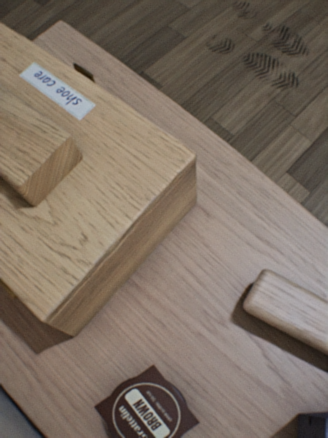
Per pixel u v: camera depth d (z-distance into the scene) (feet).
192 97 3.481
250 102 3.438
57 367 1.366
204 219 1.512
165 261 1.470
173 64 3.610
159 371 1.348
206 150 1.602
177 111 1.666
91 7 3.931
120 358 1.368
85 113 1.304
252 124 3.367
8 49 1.428
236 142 3.319
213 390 1.318
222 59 3.604
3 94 1.269
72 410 1.315
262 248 1.466
